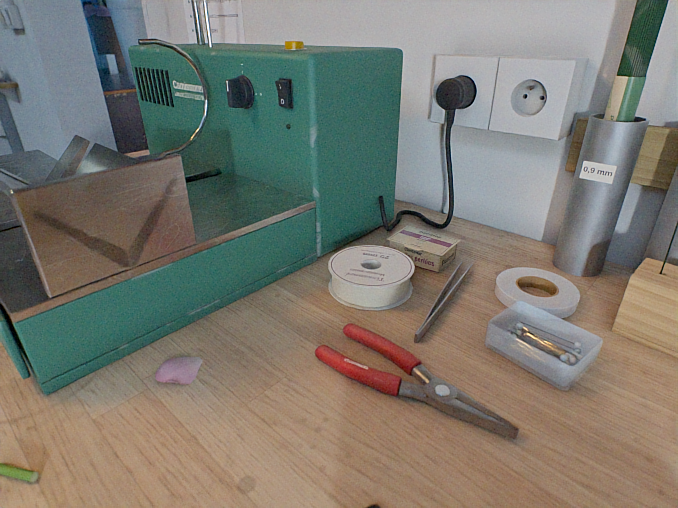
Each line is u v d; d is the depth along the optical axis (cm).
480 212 61.5
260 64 47.0
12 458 28.3
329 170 48.6
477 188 60.5
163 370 34.9
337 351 37.5
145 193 33.8
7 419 31.2
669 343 36.4
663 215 41.8
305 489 26.3
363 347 37.9
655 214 47.0
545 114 47.3
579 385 33.7
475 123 53.1
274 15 75.8
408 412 31.5
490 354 37.0
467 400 31.0
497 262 51.5
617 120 41.9
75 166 46.9
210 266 40.6
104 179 31.2
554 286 44.4
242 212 45.5
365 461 27.9
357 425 30.5
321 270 50.1
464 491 26.1
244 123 52.7
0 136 277.2
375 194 56.6
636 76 40.0
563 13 46.5
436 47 57.5
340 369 34.5
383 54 49.3
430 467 27.5
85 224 31.2
